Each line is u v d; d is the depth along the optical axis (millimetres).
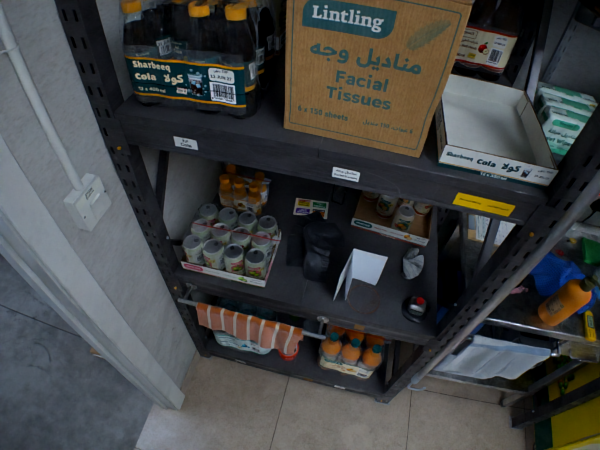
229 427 1566
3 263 2025
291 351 1219
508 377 1199
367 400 1674
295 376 1654
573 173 544
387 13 477
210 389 1670
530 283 1132
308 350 1682
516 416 1626
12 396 1549
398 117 594
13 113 520
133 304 1043
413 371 1290
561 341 1063
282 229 1291
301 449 1523
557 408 1304
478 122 726
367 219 1337
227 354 1648
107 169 801
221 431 1553
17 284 1944
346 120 626
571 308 941
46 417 1510
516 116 755
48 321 1820
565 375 1268
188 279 1155
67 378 1640
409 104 571
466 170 624
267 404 1643
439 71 516
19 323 1794
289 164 691
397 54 517
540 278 1128
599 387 1107
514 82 1019
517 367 1132
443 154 611
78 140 686
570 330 1024
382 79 553
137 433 1515
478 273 858
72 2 525
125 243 940
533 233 661
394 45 508
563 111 810
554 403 1333
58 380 1628
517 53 905
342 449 1529
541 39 767
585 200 519
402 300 1133
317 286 1152
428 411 1645
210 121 682
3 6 445
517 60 919
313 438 1555
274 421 1595
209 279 1147
